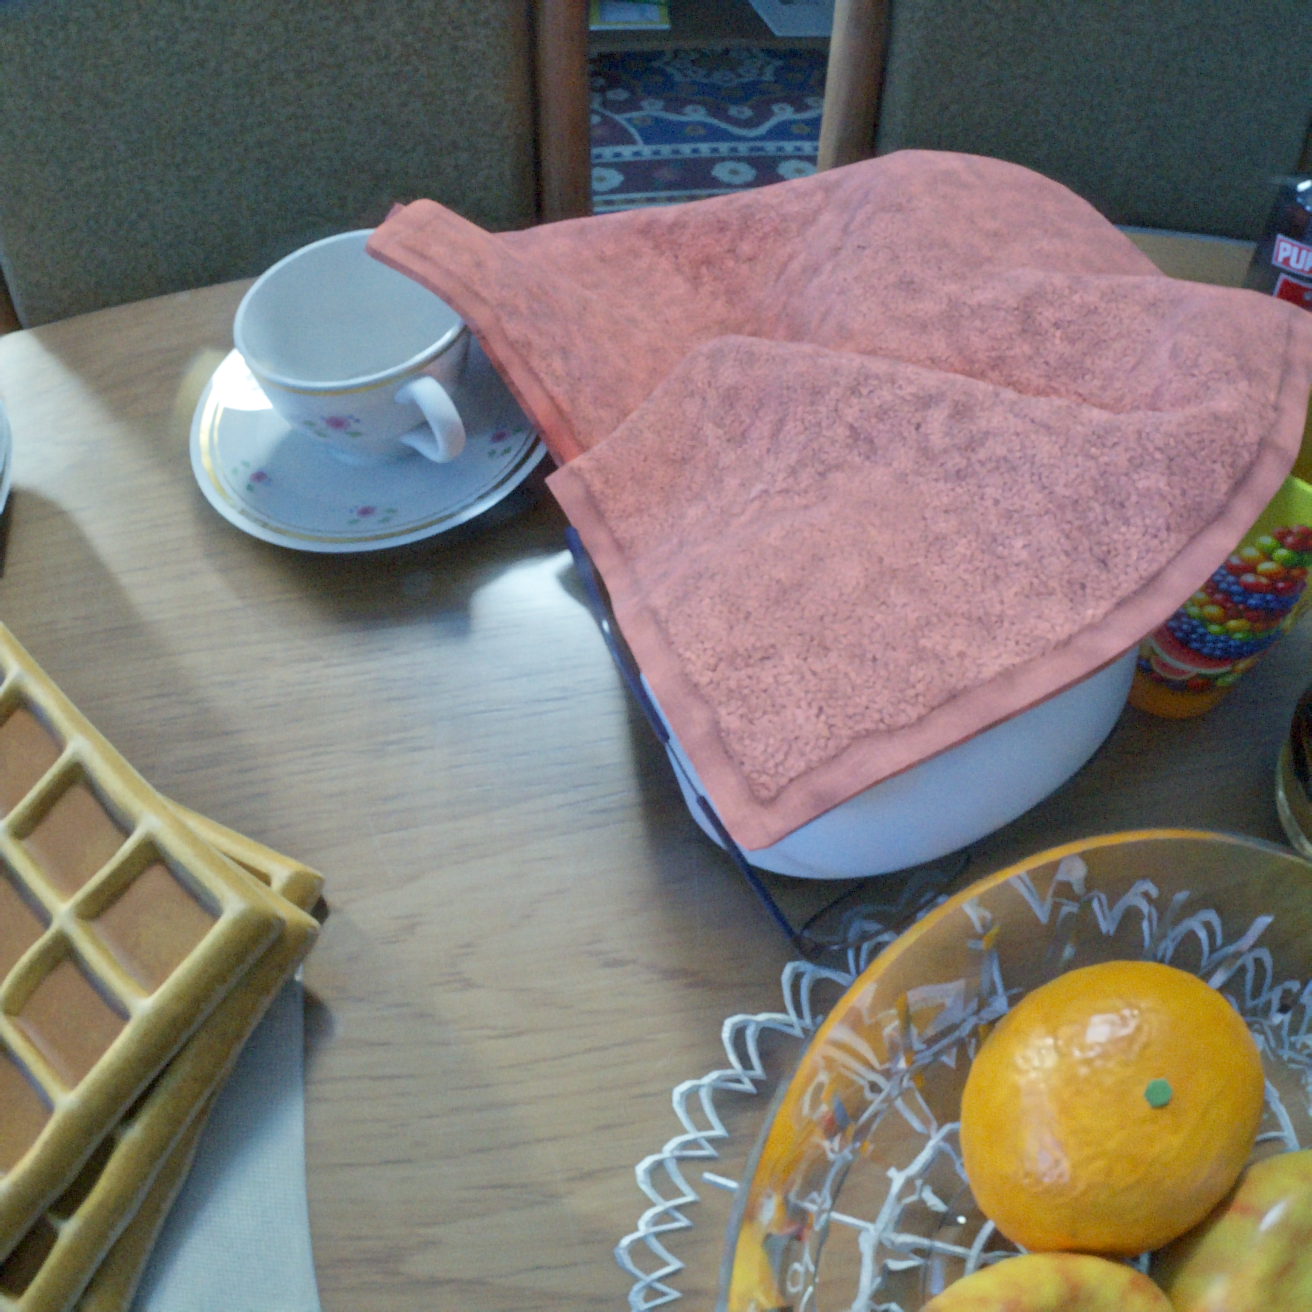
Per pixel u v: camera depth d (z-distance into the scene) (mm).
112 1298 216
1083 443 260
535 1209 259
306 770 323
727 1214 261
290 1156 260
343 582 361
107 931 249
